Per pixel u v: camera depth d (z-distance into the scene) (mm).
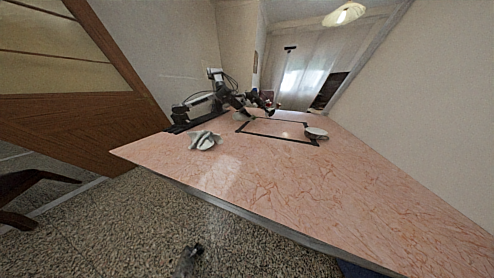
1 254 578
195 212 783
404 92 368
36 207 797
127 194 902
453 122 247
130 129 1023
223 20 1745
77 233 663
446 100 268
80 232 668
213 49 1919
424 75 328
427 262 146
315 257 586
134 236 655
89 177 1057
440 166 245
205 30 1639
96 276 517
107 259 568
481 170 199
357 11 1032
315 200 223
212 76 505
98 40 693
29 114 595
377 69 515
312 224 184
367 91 533
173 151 377
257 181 265
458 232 177
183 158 343
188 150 385
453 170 227
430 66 321
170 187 969
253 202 217
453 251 156
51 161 1262
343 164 328
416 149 293
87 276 517
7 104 541
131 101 946
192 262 507
